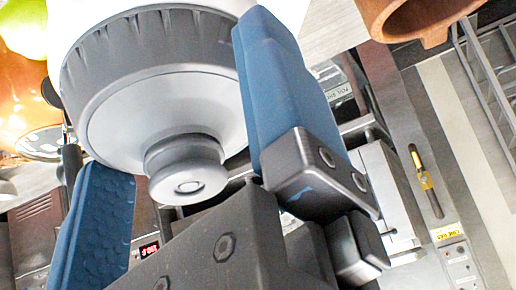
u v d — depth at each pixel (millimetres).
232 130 142
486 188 2569
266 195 69
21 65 466
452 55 2759
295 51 116
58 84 134
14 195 878
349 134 2183
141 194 2591
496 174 2557
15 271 2917
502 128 2581
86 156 555
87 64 121
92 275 123
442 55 2784
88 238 128
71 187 454
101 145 136
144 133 127
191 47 119
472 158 2625
